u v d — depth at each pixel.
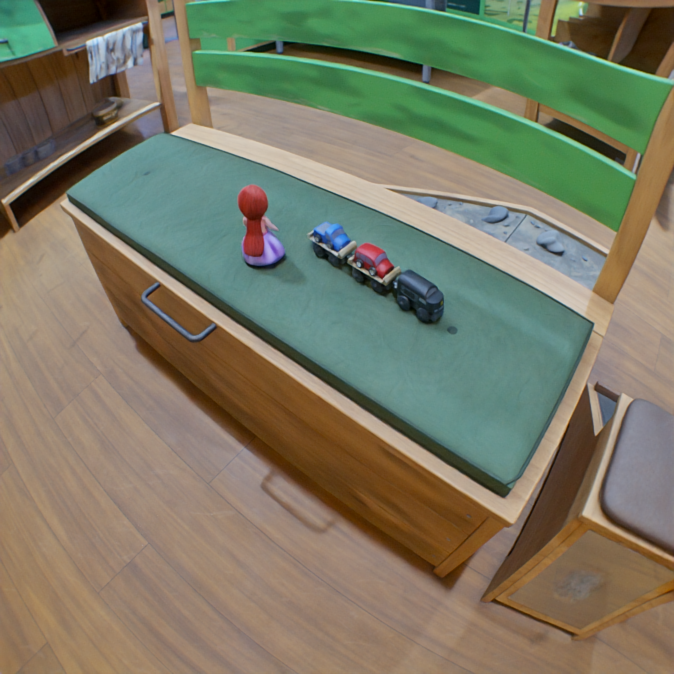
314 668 0.673
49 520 0.834
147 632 0.699
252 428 0.910
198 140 0.952
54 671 0.621
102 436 0.981
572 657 0.630
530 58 0.449
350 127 1.890
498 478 0.427
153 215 0.713
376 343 0.532
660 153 0.405
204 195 0.742
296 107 2.064
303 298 0.583
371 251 0.560
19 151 1.730
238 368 0.714
